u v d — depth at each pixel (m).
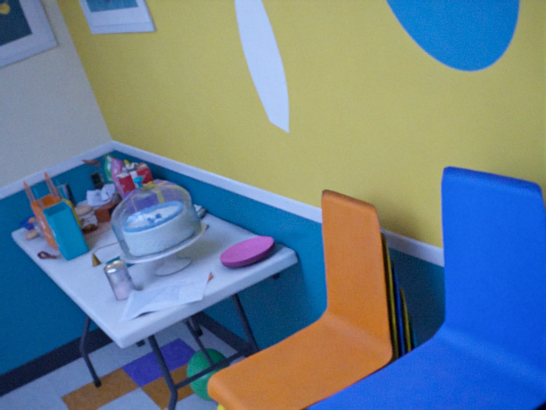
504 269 1.796
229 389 2.426
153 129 4.044
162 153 4.080
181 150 3.814
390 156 2.303
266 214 3.254
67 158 4.724
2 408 4.625
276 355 2.522
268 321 3.764
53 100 4.656
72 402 4.436
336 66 2.349
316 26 2.352
